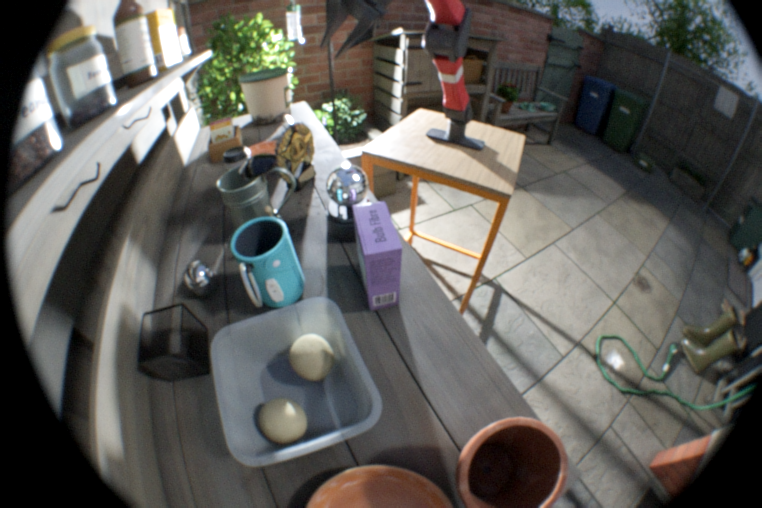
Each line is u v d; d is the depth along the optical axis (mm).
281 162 534
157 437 192
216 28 1046
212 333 331
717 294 1221
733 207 1852
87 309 233
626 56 2771
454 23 498
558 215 1928
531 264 1555
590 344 1126
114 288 249
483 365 324
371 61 1921
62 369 134
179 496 142
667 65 2080
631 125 2734
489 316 1293
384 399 290
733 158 1602
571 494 584
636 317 1209
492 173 726
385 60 1918
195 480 168
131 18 252
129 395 190
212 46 1055
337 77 1882
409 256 471
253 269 309
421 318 381
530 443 198
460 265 1547
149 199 430
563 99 2532
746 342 782
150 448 169
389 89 1808
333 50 1732
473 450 176
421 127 947
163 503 121
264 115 890
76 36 118
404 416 274
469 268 1531
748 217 1398
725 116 1678
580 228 1820
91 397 129
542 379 1021
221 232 493
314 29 1565
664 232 1812
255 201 434
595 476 617
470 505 137
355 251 475
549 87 3056
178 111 793
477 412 276
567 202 2067
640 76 2706
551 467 163
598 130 3391
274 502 176
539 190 2177
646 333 1116
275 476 201
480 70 1925
